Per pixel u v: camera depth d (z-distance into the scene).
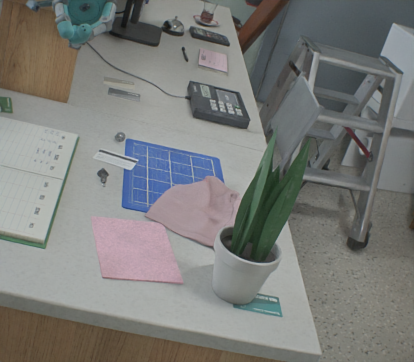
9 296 0.944
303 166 0.969
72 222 1.144
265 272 1.027
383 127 2.796
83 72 1.772
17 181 1.184
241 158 1.574
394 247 3.042
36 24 1.467
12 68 1.516
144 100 1.719
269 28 3.994
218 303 1.063
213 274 1.081
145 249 1.130
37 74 1.526
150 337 1.017
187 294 1.061
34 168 1.241
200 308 1.039
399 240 3.118
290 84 2.956
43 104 1.526
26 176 1.208
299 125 1.943
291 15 3.975
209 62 2.134
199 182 1.335
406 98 3.255
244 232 1.017
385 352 2.322
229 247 1.060
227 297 1.065
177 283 1.078
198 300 1.055
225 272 1.042
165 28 2.318
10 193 1.144
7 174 1.195
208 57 2.179
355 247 2.866
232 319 1.037
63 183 1.244
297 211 3.080
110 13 1.206
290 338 1.035
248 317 1.053
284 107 2.133
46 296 0.959
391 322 2.498
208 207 1.299
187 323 0.998
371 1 3.946
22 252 1.031
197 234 1.208
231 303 1.073
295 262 1.237
